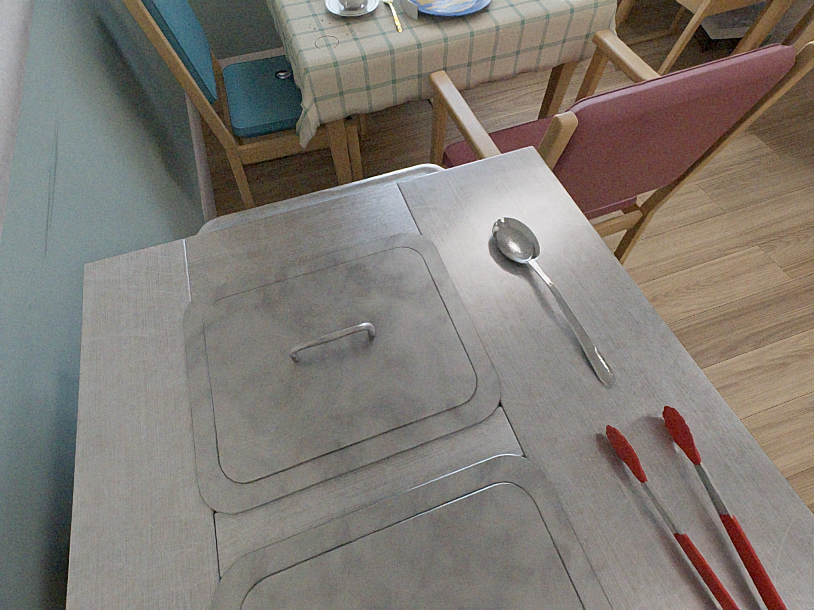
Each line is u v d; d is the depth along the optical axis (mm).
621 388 436
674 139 823
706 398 429
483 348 452
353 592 345
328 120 1113
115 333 475
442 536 363
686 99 708
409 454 405
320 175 1846
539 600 341
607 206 1139
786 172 1808
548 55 1187
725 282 1541
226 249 533
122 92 1160
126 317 485
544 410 425
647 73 1051
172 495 391
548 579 348
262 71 1446
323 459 398
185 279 511
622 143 762
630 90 683
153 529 378
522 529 365
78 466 405
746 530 372
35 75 763
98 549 371
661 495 386
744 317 1469
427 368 440
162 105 1512
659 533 371
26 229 607
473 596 342
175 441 415
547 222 548
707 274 1559
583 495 386
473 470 391
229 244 537
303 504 385
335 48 1026
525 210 558
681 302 1502
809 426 1285
